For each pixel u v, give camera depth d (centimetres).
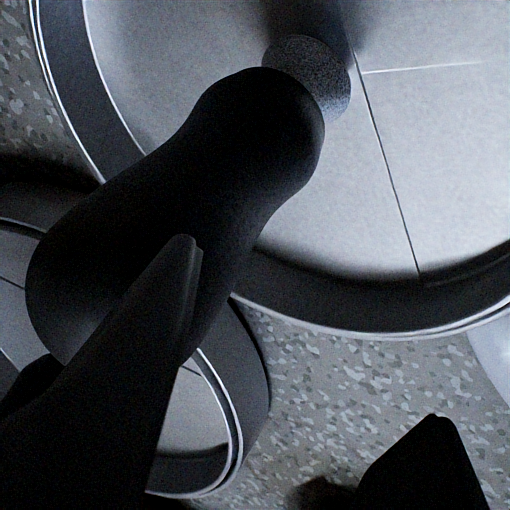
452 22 15.7
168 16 18.8
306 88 16.8
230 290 14.1
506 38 15.4
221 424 28.5
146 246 12.6
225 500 33.8
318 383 26.1
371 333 20.0
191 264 8.0
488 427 23.6
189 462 31.2
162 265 7.6
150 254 12.5
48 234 13.1
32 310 13.0
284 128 15.4
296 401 27.2
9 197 25.7
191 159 14.2
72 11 19.6
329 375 25.5
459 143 17.3
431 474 8.7
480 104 16.5
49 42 19.4
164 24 19.0
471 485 8.5
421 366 23.3
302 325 21.4
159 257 7.9
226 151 14.6
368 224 19.7
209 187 13.8
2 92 24.6
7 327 31.6
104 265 12.3
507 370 19.9
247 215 14.3
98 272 12.3
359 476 28.2
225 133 14.9
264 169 14.9
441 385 23.4
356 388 25.3
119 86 20.9
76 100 20.6
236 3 17.7
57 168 25.6
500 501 25.4
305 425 27.8
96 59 20.7
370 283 20.9
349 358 24.6
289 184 15.7
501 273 18.2
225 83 15.9
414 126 17.5
